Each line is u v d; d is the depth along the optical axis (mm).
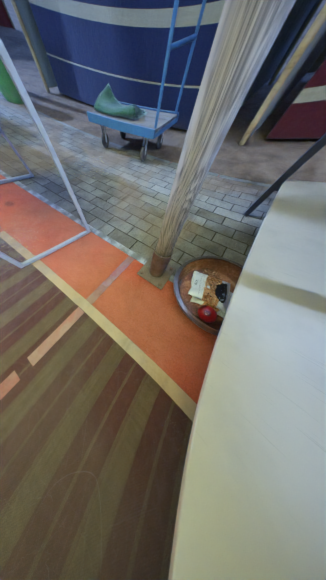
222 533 255
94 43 2113
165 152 1670
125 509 395
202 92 210
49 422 459
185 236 907
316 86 1419
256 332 388
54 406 474
